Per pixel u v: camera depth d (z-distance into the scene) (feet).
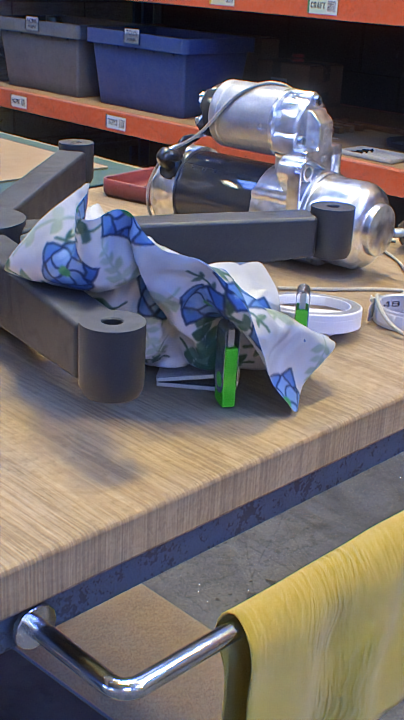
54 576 1.667
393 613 2.171
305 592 1.956
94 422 2.100
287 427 2.120
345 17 10.142
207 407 2.196
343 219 2.756
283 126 3.125
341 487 7.652
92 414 2.136
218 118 3.264
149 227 2.694
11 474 1.876
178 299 2.039
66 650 1.767
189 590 6.314
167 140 12.411
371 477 7.824
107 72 13.476
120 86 13.374
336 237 2.771
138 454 1.974
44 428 2.063
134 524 1.772
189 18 17.438
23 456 1.944
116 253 2.013
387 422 2.291
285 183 3.127
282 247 2.769
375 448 2.582
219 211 3.331
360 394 2.302
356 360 2.500
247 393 2.278
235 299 1.998
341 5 10.143
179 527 1.865
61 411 2.143
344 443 2.187
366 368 2.453
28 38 14.487
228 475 1.927
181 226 2.706
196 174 3.390
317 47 15.632
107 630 4.752
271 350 2.089
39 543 1.661
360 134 12.207
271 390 2.300
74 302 2.007
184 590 6.312
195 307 2.101
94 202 3.958
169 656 1.759
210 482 1.895
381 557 2.111
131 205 3.939
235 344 2.168
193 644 1.792
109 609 4.905
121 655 4.587
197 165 3.407
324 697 2.144
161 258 1.966
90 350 1.804
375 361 2.499
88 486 1.847
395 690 2.296
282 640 1.900
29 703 3.908
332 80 14.266
